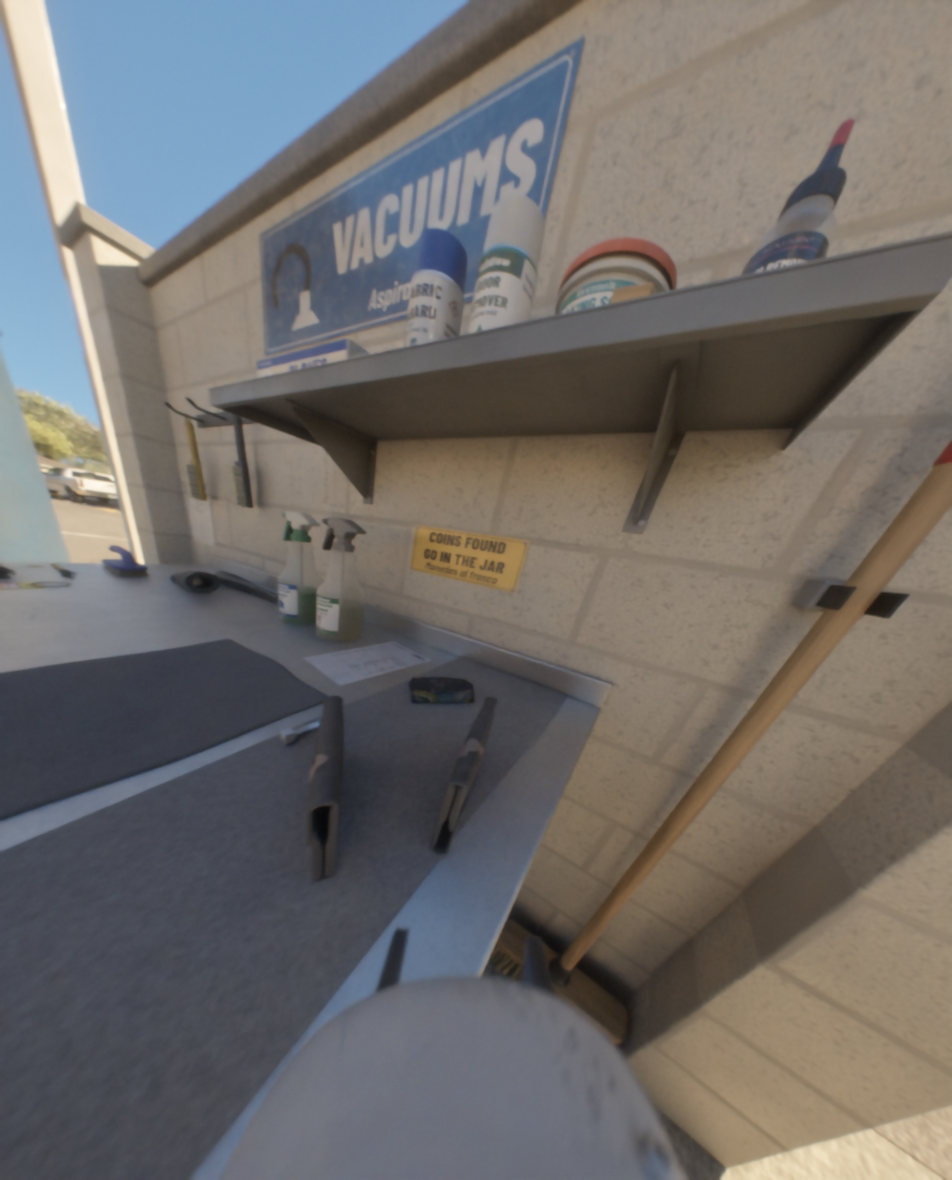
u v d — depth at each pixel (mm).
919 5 235
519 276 305
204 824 218
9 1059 120
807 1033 373
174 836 207
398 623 681
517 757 340
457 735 362
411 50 394
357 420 505
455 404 389
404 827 239
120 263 831
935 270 142
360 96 440
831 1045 363
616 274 246
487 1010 56
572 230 373
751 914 429
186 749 281
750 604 376
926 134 247
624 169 338
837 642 293
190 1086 120
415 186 449
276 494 820
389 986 70
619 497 418
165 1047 128
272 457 789
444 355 270
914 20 238
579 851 604
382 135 457
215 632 550
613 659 477
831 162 206
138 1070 122
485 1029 53
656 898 544
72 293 1116
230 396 447
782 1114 417
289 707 365
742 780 429
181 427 993
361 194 493
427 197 444
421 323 354
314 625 665
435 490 565
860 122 260
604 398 320
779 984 376
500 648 563
